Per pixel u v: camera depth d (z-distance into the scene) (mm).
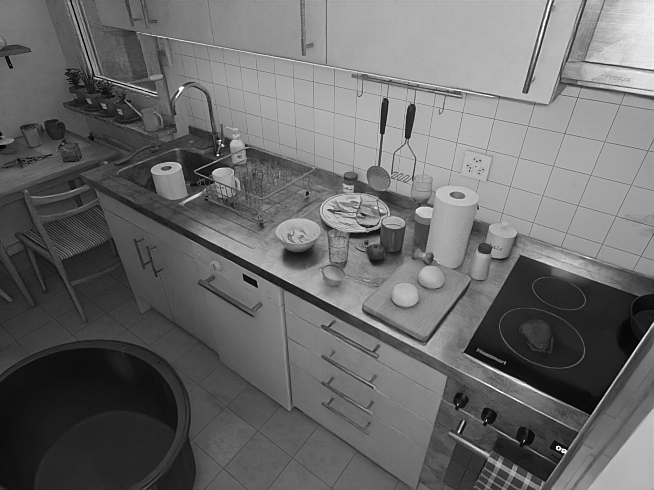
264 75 1727
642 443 604
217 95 1960
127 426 1822
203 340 2010
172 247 1717
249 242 1416
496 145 1297
